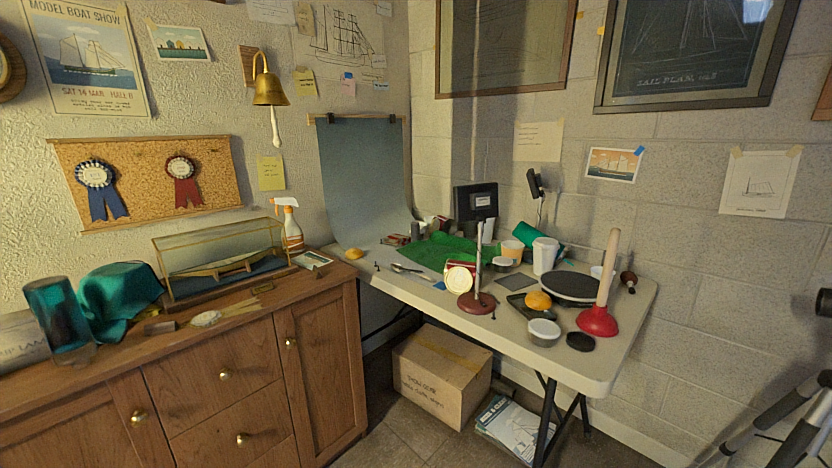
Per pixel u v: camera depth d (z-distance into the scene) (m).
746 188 0.888
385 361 1.788
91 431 0.667
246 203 1.199
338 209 1.465
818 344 0.867
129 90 0.902
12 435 0.579
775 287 0.898
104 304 0.821
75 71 0.824
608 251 0.771
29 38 0.761
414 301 1.019
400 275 1.150
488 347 1.713
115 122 0.899
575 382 0.692
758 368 0.965
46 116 0.807
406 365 1.480
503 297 0.992
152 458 0.755
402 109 1.655
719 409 1.059
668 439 1.193
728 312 0.982
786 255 0.868
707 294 1.008
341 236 1.441
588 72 1.086
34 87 0.784
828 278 0.826
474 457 1.262
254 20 1.090
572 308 0.927
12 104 0.765
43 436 0.615
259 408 0.933
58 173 0.842
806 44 0.762
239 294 0.936
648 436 1.241
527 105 1.257
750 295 0.938
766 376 0.958
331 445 1.187
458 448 1.298
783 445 0.653
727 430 1.058
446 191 1.654
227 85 1.074
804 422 0.633
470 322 0.870
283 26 1.160
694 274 1.018
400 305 1.988
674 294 1.069
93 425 0.667
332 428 1.181
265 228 0.984
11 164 0.783
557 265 1.211
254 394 0.912
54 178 0.839
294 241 1.220
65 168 0.841
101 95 0.865
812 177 0.804
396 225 1.650
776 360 0.933
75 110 0.838
